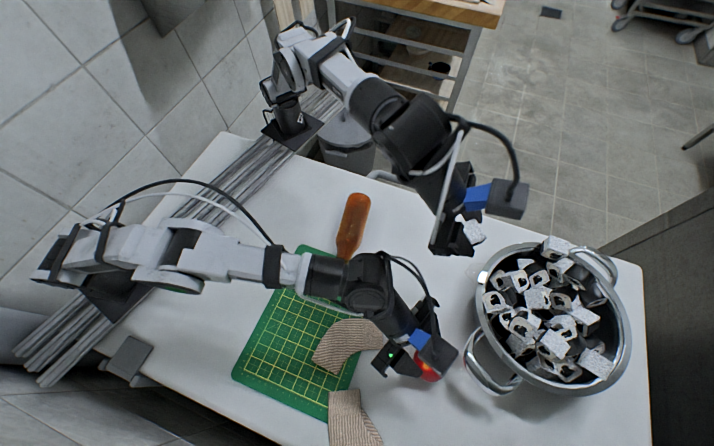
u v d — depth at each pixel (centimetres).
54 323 57.8
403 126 30.0
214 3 84.8
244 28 98.6
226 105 102.5
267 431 51.6
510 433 51.7
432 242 36.4
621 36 258.2
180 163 92.3
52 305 70.7
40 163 59.6
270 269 38.0
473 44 121.8
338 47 39.6
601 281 55.6
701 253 68.7
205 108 94.3
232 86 102.2
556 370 49.4
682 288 70.2
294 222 71.1
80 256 42.6
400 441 51.1
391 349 46.7
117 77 67.6
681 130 205.2
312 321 60.1
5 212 57.1
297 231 70.0
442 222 38.5
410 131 29.9
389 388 54.8
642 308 62.3
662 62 241.3
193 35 81.9
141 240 38.5
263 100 121.0
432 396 54.3
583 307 55.0
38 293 67.0
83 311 60.9
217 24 88.1
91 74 62.8
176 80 81.6
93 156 68.4
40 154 59.2
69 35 57.3
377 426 52.0
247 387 54.7
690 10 237.6
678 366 65.0
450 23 118.9
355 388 54.8
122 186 77.2
